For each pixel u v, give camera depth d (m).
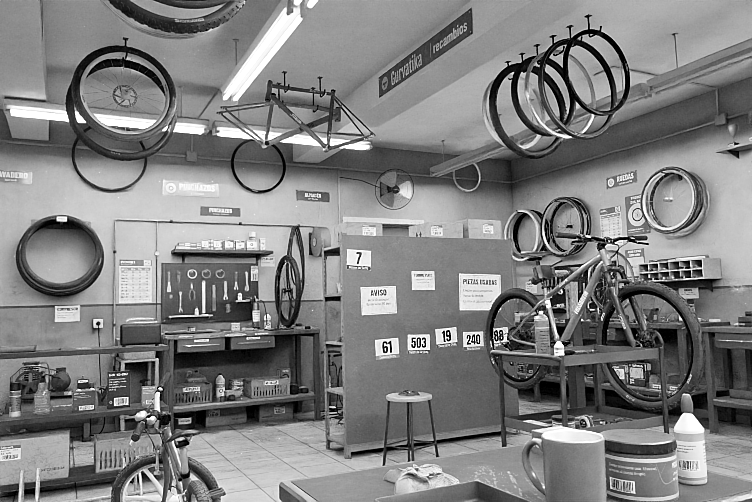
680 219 6.055
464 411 5.062
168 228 6.312
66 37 4.304
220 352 6.432
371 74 5.145
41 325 5.732
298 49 4.610
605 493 0.795
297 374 6.693
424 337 4.956
